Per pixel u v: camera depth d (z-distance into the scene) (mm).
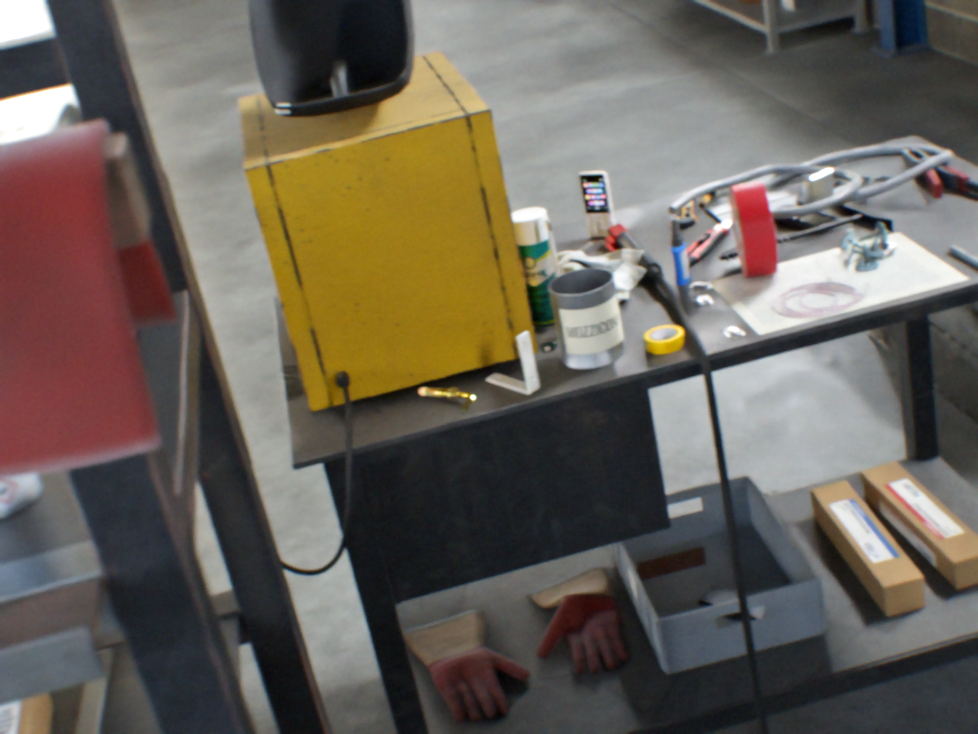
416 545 2188
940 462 2917
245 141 2097
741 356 2115
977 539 2540
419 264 2051
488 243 2059
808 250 2334
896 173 2580
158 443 917
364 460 2065
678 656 2450
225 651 1056
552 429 2156
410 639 2681
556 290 2122
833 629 2488
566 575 2807
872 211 2388
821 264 2268
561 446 2170
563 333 2087
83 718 1488
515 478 2176
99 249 859
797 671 2405
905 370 2867
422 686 2573
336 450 2012
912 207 2414
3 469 901
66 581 971
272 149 2021
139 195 905
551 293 2072
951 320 3374
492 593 2801
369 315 2067
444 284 2070
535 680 2524
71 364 882
